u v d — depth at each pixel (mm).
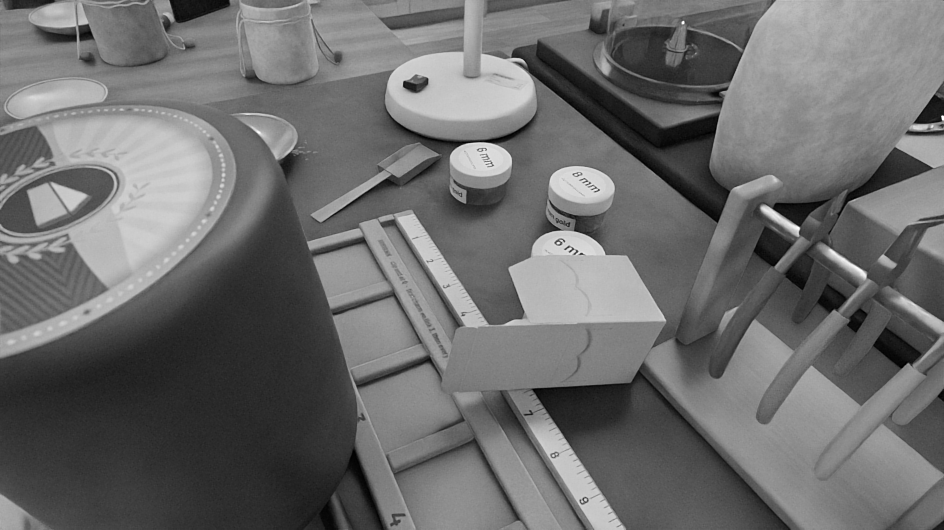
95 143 208
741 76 422
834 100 408
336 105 564
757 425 316
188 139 208
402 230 422
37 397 153
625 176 497
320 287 237
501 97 537
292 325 206
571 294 313
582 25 3069
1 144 210
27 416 156
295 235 208
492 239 432
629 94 561
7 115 601
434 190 473
